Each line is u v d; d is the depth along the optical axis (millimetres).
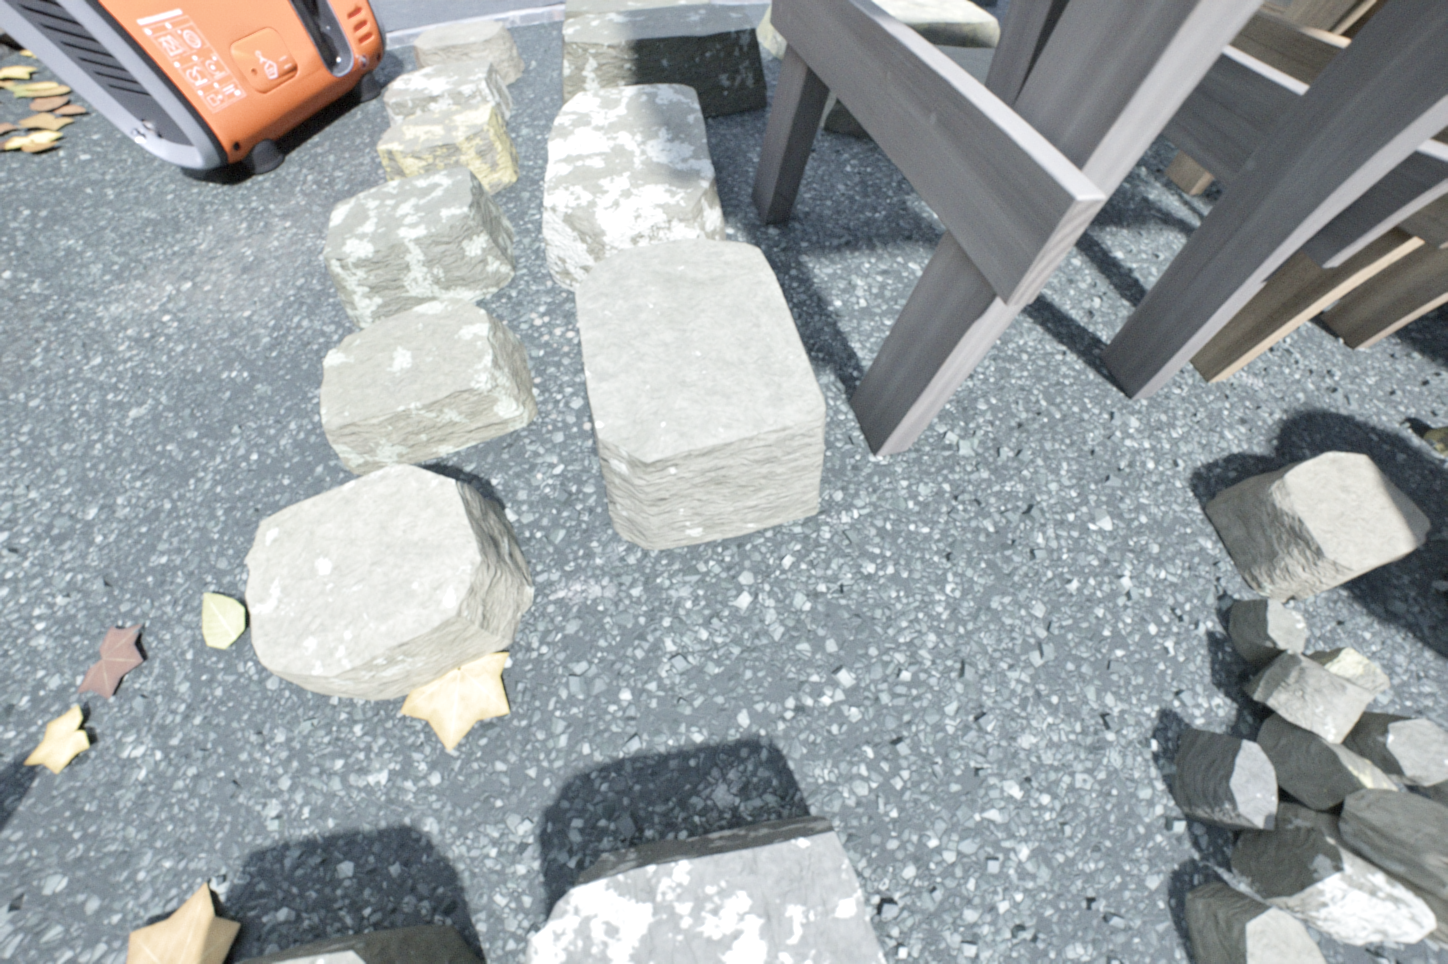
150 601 356
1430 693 342
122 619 350
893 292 546
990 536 408
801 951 212
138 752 304
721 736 333
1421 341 557
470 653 334
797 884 226
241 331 509
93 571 368
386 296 480
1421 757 279
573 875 290
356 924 267
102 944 254
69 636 341
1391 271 489
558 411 458
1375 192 264
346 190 643
